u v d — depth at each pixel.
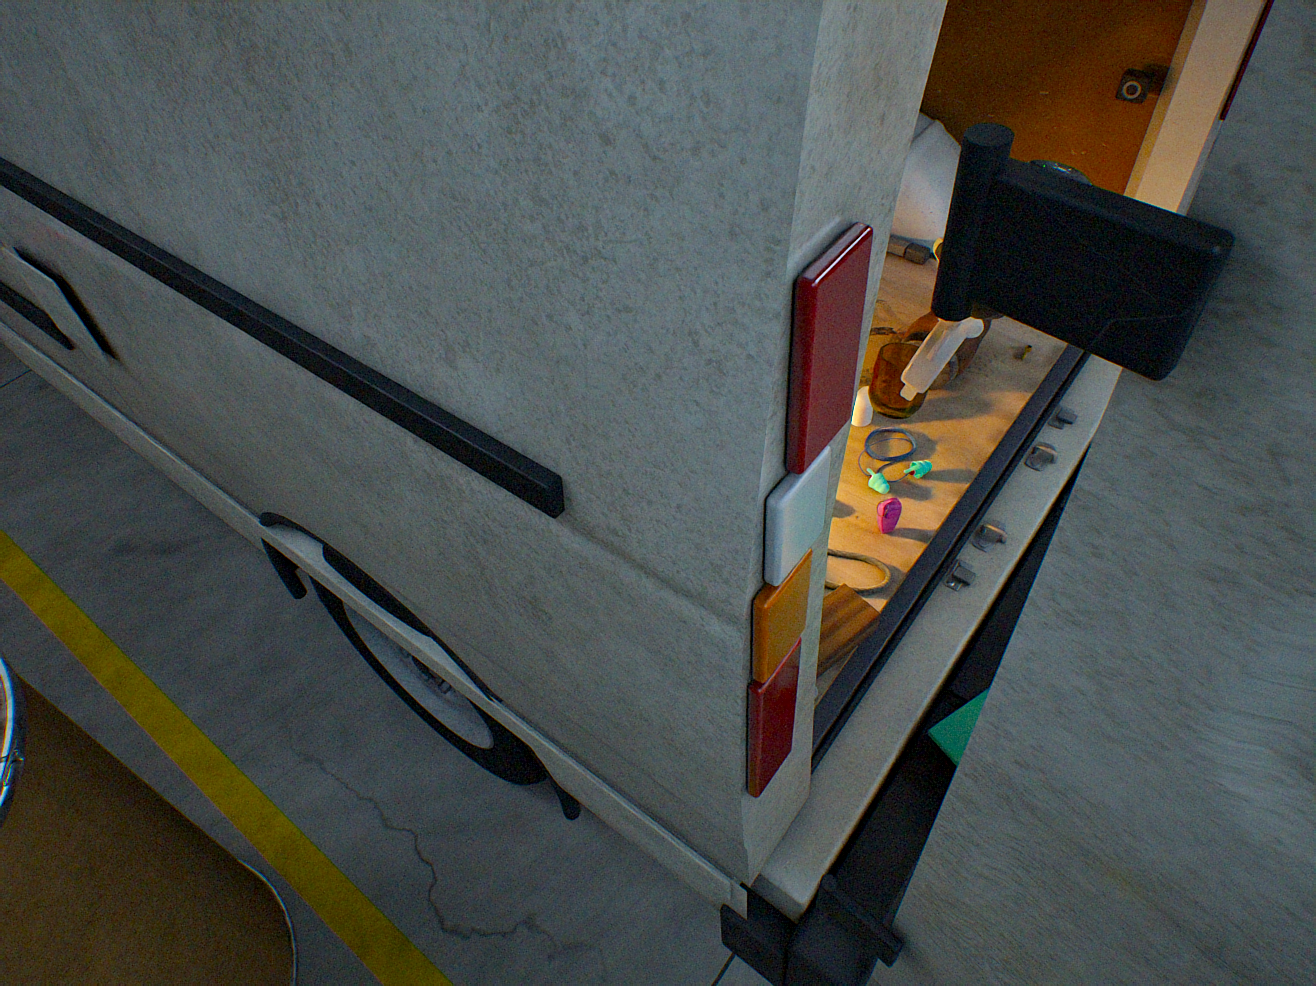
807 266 0.492
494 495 0.818
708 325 0.529
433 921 1.718
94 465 2.657
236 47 0.695
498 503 0.822
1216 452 0.355
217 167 0.818
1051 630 0.487
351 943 1.702
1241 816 0.458
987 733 0.592
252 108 0.727
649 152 0.490
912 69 0.493
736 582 0.643
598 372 0.619
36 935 1.054
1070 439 1.638
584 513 0.726
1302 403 0.319
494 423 0.742
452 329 0.708
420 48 0.563
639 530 0.688
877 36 0.444
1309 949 0.475
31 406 2.868
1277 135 0.279
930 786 1.256
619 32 0.462
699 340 0.540
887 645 1.363
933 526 1.481
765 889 1.206
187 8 0.711
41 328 1.707
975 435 1.610
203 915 1.391
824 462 0.612
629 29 0.458
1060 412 1.669
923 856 0.776
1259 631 0.386
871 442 1.619
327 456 1.066
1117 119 1.775
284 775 1.945
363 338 0.810
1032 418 1.643
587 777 1.277
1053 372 1.720
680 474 0.620
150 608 2.281
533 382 0.675
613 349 0.596
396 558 1.160
